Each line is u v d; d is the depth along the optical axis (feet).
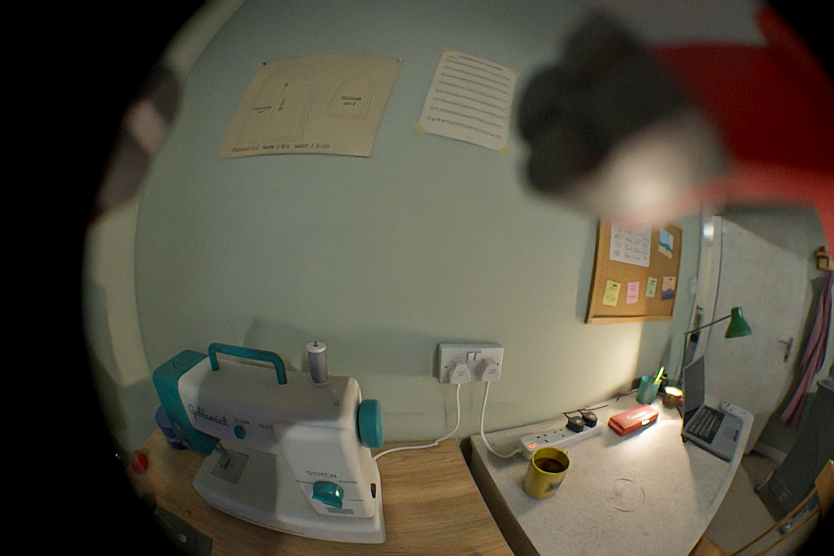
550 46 1.528
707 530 1.162
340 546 0.527
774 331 2.658
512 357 1.887
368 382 1.468
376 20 0.892
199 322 0.826
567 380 2.200
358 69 1.016
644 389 2.350
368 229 1.331
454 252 1.571
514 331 1.851
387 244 1.394
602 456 1.537
